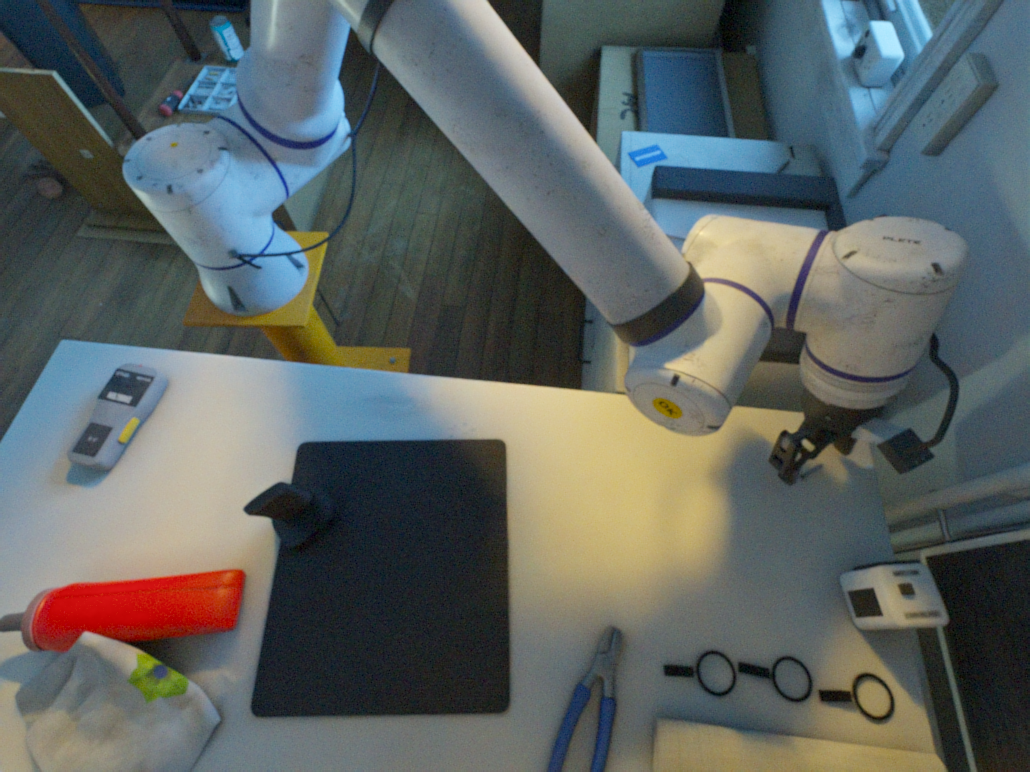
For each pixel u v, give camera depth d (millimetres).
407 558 635
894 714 561
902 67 1007
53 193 1912
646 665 584
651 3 1480
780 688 573
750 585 622
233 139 802
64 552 646
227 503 672
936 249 422
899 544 765
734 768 519
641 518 659
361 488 675
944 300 431
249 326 977
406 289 1744
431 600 613
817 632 598
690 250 531
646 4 1483
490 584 620
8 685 580
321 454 696
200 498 675
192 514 666
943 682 700
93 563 639
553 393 740
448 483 677
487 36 359
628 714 563
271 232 916
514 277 1764
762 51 1589
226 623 576
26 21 1863
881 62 965
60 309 1719
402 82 389
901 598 542
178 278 1774
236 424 722
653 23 1526
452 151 2051
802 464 624
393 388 746
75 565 638
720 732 538
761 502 667
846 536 647
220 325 977
